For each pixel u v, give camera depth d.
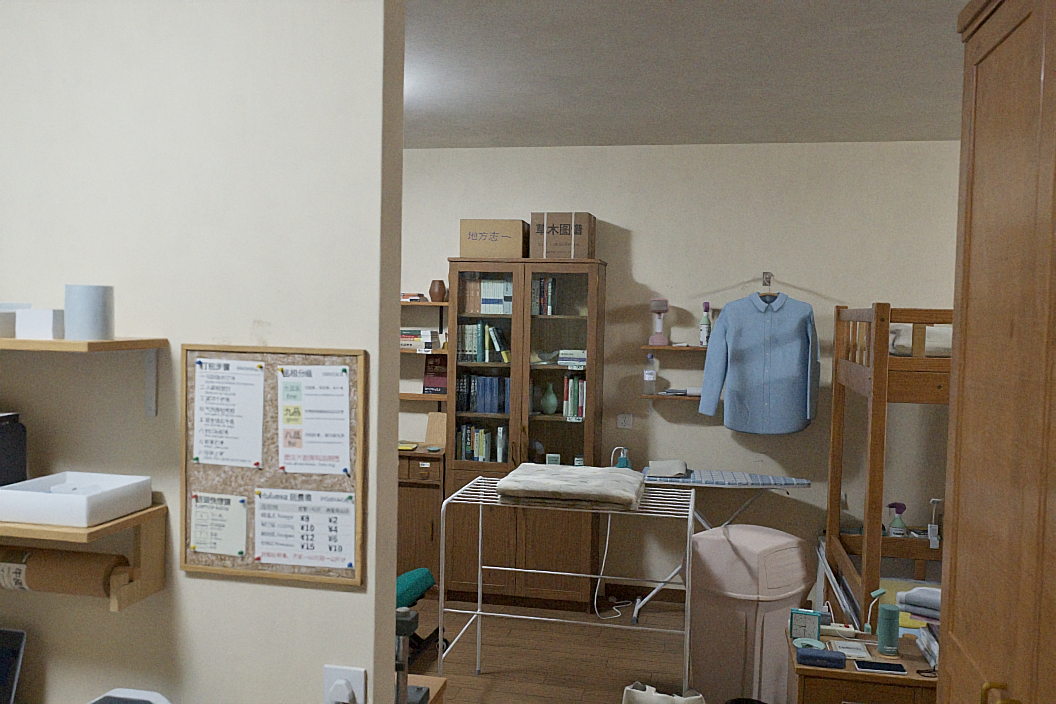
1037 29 1.366
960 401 1.733
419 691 2.140
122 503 1.679
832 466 4.576
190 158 1.760
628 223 5.108
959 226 1.764
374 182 1.685
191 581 1.795
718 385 4.800
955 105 3.970
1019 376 1.397
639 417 5.138
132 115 1.782
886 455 4.873
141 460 1.808
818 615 3.183
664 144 5.037
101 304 1.600
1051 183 1.290
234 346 1.739
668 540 5.131
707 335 4.920
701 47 3.192
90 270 1.815
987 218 1.612
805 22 2.896
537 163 5.201
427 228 5.351
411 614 2.038
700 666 3.676
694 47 3.194
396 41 1.737
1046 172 1.310
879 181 4.827
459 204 5.306
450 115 4.407
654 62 3.396
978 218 1.666
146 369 1.789
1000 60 1.565
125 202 1.793
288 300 1.729
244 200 1.740
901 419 4.851
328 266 1.710
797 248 4.926
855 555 4.648
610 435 5.176
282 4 1.708
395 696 2.109
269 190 1.729
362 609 1.723
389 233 1.731
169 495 1.798
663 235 5.071
